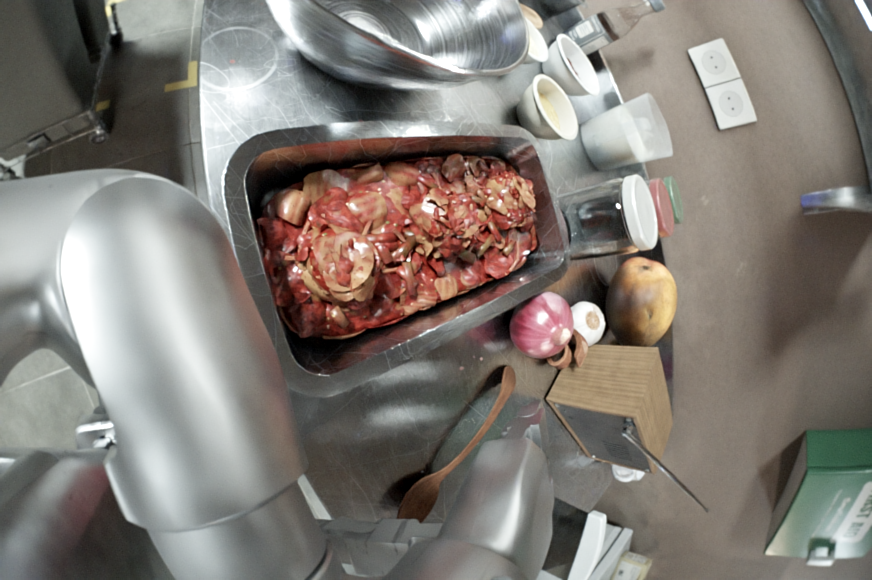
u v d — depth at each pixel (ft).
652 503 2.141
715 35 0.997
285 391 0.290
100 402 0.618
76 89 1.120
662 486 2.045
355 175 0.720
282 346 0.504
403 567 0.253
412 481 0.797
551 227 1.032
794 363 1.071
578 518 1.063
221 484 0.169
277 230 0.597
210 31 0.536
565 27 1.695
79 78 1.110
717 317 1.564
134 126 2.162
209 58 0.546
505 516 0.333
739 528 1.279
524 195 0.878
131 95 2.079
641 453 0.996
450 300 0.864
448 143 0.813
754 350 1.342
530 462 0.434
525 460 0.431
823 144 0.683
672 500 1.947
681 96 1.374
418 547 0.295
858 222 0.580
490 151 0.983
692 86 1.285
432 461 0.843
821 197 0.788
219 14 0.543
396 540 0.369
